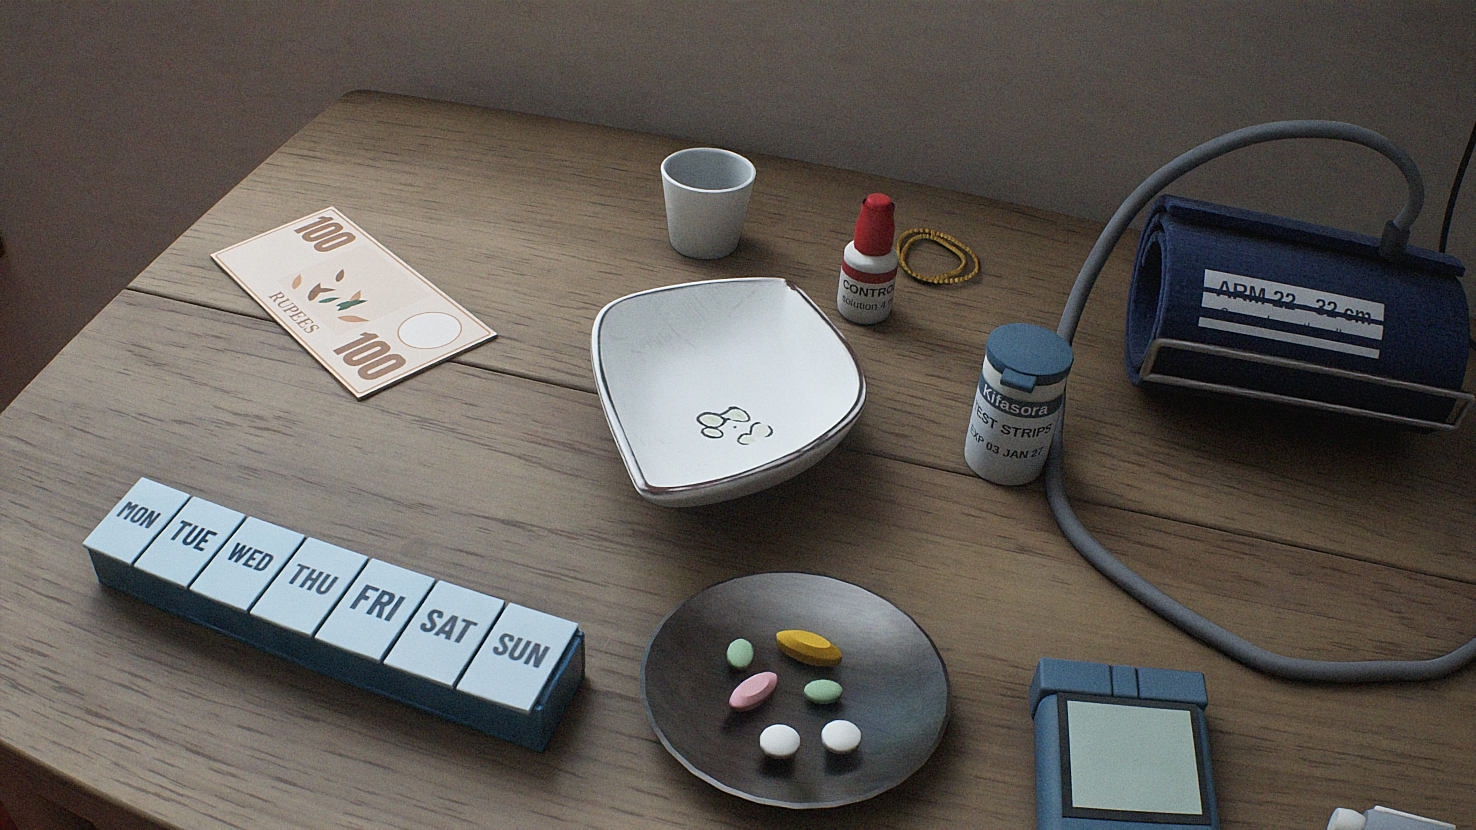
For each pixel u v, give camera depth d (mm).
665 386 500
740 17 673
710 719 390
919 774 381
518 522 453
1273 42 603
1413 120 602
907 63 665
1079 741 372
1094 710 382
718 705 395
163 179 836
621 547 448
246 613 380
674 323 520
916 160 697
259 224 596
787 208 638
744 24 675
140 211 859
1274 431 527
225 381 501
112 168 843
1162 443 515
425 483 465
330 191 624
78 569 413
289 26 741
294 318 535
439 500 458
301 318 535
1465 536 480
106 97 807
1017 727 397
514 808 360
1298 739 395
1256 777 383
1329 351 484
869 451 498
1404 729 398
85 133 830
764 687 392
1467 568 465
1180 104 638
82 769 348
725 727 388
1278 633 434
